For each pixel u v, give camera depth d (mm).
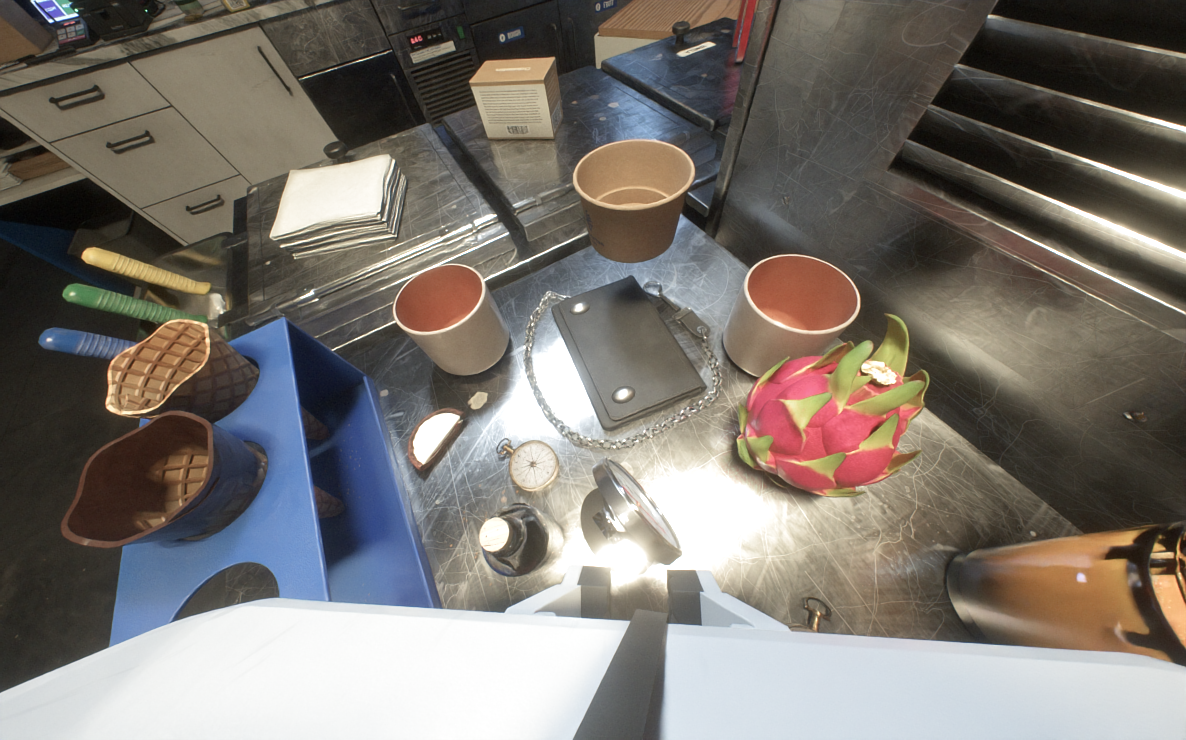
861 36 233
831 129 275
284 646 65
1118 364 203
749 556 239
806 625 217
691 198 465
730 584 232
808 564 234
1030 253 200
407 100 1596
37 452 1402
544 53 1728
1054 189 191
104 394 1528
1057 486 261
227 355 213
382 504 279
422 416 322
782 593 227
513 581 245
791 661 60
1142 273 179
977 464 255
